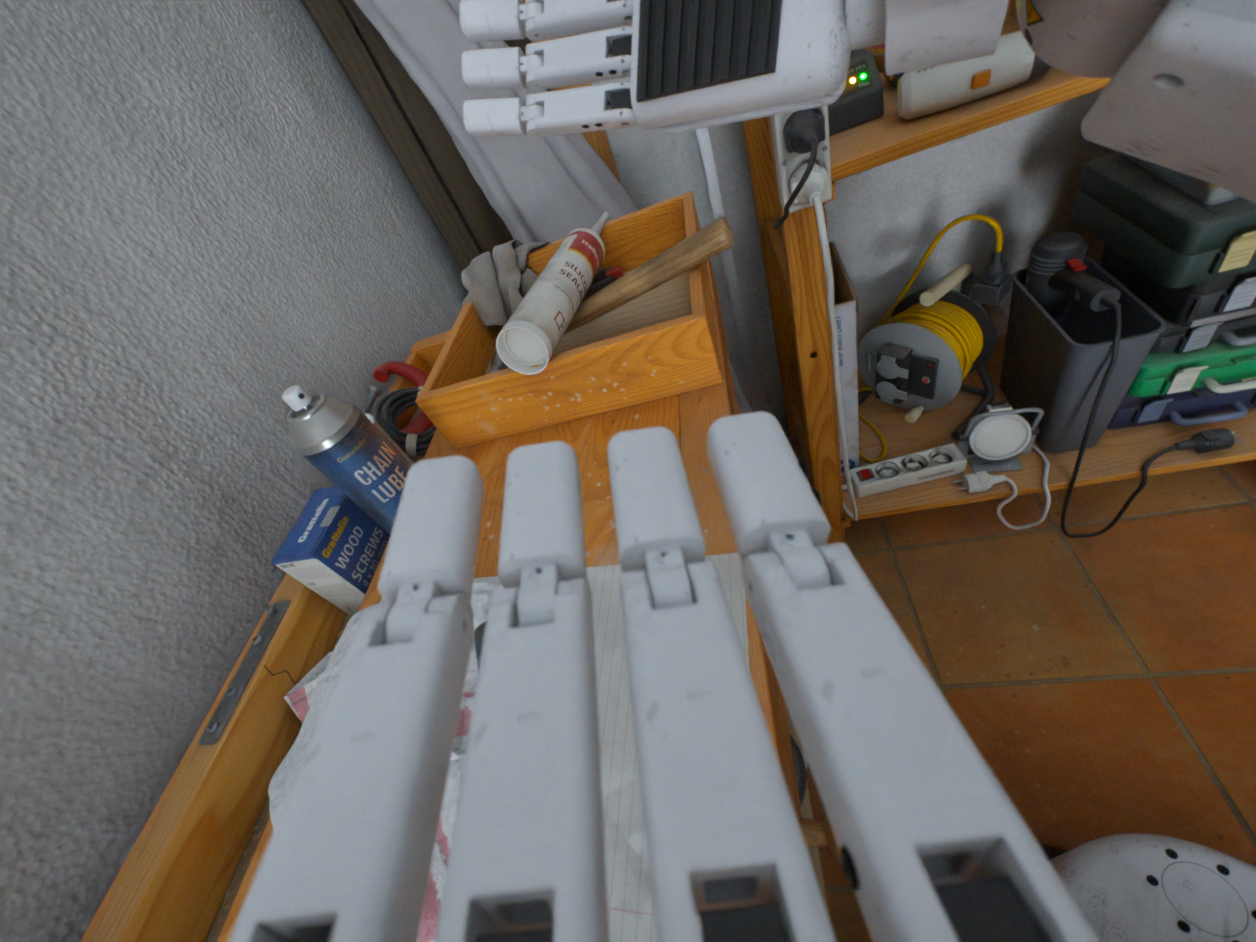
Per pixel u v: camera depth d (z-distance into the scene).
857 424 1.023
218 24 0.619
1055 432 0.955
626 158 1.062
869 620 0.064
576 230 0.573
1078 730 0.886
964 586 1.102
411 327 0.869
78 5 0.480
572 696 0.061
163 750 0.436
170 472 0.478
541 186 0.831
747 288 1.250
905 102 0.576
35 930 0.349
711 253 0.468
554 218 0.855
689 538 0.080
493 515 0.473
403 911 0.051
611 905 0.251
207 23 0.605
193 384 0.513
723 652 0.063
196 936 0.355
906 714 0.054
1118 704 0.889
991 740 0.919
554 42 0.231
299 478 0.608
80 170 0.457
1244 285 0.737
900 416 1.185
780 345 1.300
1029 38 0.190
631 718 0.306
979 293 0.927
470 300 0.645
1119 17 0.154
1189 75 0.135
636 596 0.072
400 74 0.828
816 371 0.807
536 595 0.077
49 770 0.370
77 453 0.416
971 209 1.088
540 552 0.081
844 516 1.082
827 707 0.057
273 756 0.427
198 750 0.397
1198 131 0.153
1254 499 1.014
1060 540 1.093
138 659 0.429
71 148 0.453
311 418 0.381
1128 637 0.944
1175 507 1.055
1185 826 0.772
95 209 0.462
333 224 0.741
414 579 0.082
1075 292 0.845
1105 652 0.942
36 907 0.352
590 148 0.878
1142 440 0.951
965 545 1.157
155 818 0.389
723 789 0.051
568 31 0.235
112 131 0.486
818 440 0.914
